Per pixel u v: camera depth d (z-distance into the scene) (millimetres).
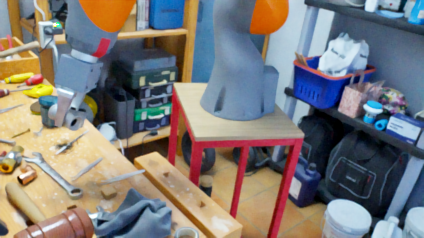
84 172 930
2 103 1203
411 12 1690
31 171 876
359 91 2153
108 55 2501
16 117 1135
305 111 2793
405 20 1749
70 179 903
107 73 2554
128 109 2232
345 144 2183
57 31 1799
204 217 841
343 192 2218
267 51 2944
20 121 1117
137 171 959
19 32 2033
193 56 2469
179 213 842
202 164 2386
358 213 1969
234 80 1213
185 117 1267
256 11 1085
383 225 1859
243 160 1730
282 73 2880
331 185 2273
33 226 665
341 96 2150
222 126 1199
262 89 1279
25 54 1500
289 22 2724
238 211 2173
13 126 1087
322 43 2556
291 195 2302
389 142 1904
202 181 960
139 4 1979
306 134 2339
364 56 2128
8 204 802
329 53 2152
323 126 2302
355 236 1883
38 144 1020
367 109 1954
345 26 2396
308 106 2759
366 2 1849
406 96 2203
